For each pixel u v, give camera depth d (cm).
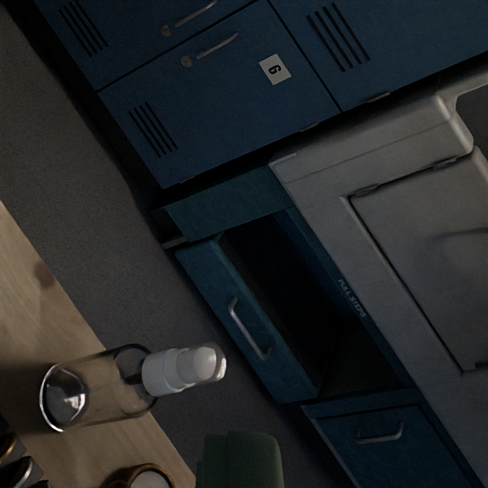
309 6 138.9
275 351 172.3
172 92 160.5
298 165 149.1
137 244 172.5
